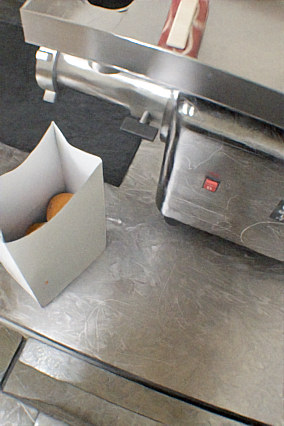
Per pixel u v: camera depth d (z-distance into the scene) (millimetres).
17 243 463
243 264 753
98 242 699
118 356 675
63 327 692
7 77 920
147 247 761
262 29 508
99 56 457
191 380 661
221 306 718
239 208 616
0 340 680
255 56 484
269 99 412
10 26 998
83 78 632
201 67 414
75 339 684
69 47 462
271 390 656
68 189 690
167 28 442
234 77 408
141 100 614
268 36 502
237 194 588
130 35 488
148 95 607
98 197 567
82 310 706
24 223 663
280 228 616
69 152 541
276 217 595
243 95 423
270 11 526
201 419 634
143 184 816
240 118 495
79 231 587
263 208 591
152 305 715
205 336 694
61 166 633
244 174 543
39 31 457
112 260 747
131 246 760
